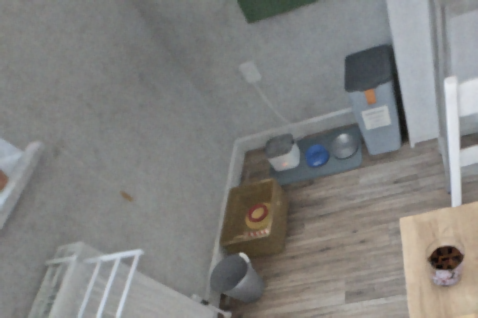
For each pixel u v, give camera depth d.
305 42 1.703
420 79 1.546
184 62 1.743
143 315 1.176
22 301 0.942
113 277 0.949
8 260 0.925
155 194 1.467
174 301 1.324
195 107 1.831
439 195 1.727
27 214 0.985
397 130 1.823
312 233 1.816
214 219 1.846
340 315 1.562
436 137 1.900
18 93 1.009
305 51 1.741
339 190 1.906
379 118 1.737
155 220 1.445
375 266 1.633
